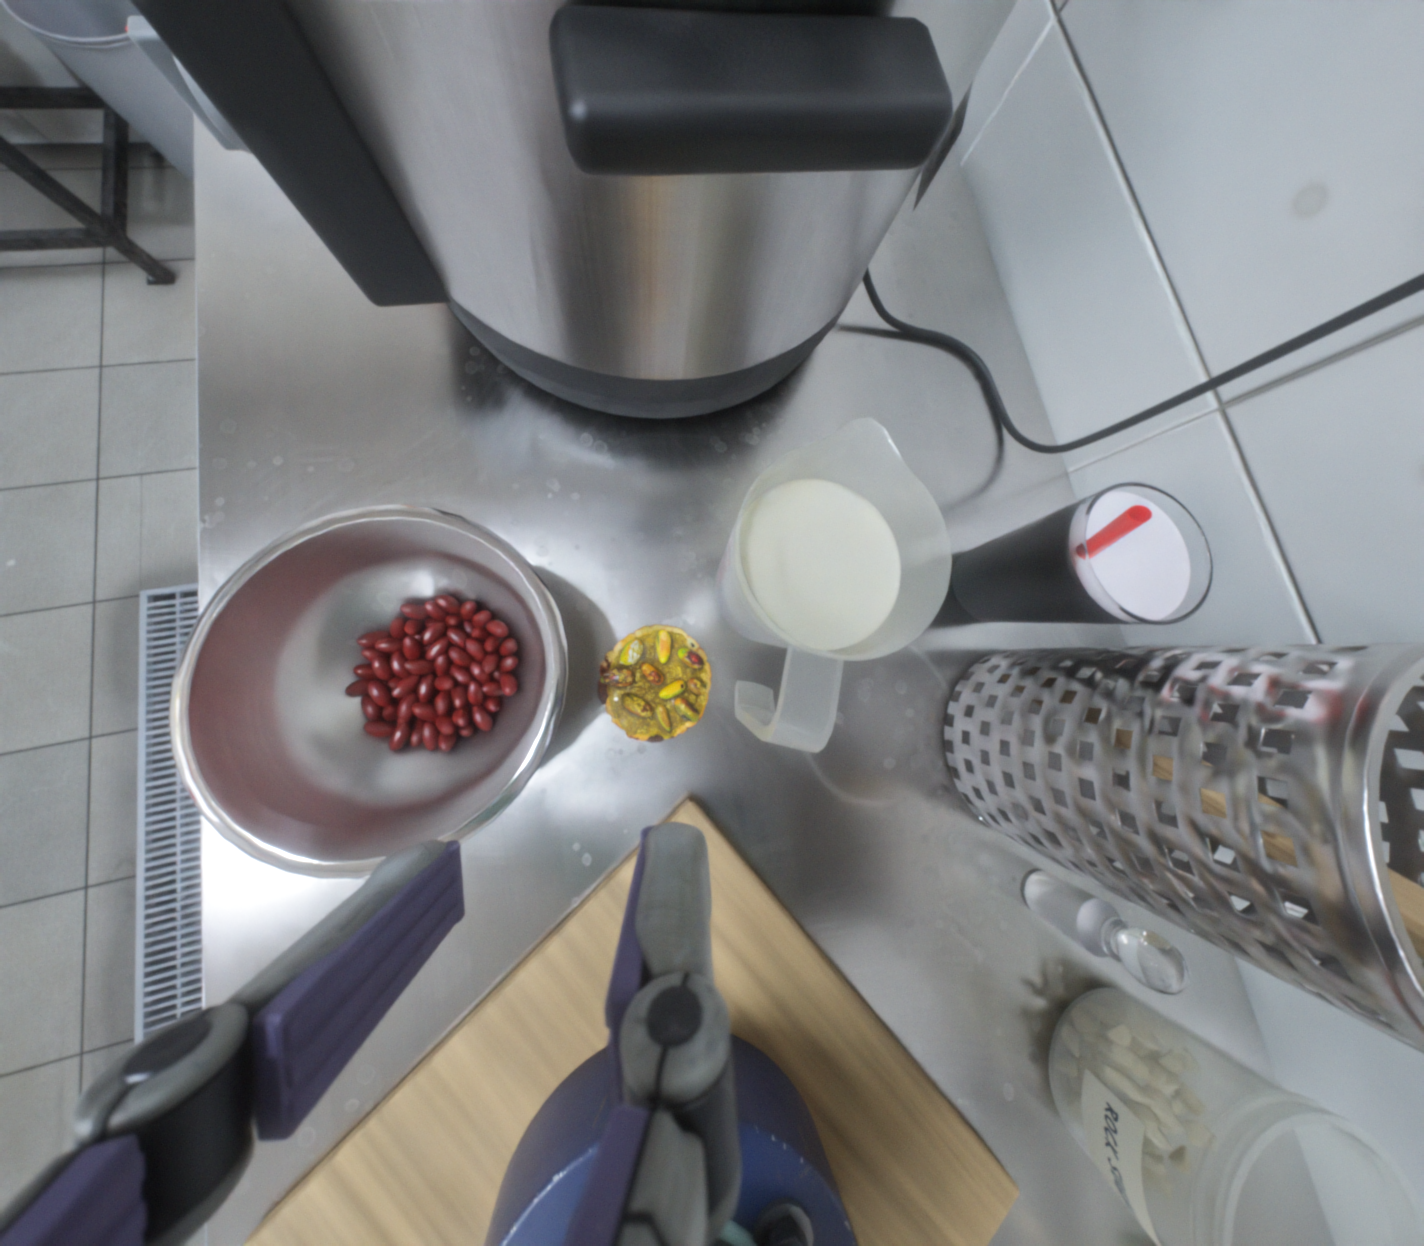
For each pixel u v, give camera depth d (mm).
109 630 934
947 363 331
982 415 327
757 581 193
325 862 170
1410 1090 219
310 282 280
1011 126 331
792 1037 227
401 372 277
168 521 987
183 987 843
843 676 277
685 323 194
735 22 99
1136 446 287
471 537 203
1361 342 196
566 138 97
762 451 298
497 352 248
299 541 191
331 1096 208
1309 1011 251
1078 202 296
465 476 270
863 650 175
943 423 321
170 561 973
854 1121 224
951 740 266
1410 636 196
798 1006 230
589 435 285
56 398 1005
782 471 186
